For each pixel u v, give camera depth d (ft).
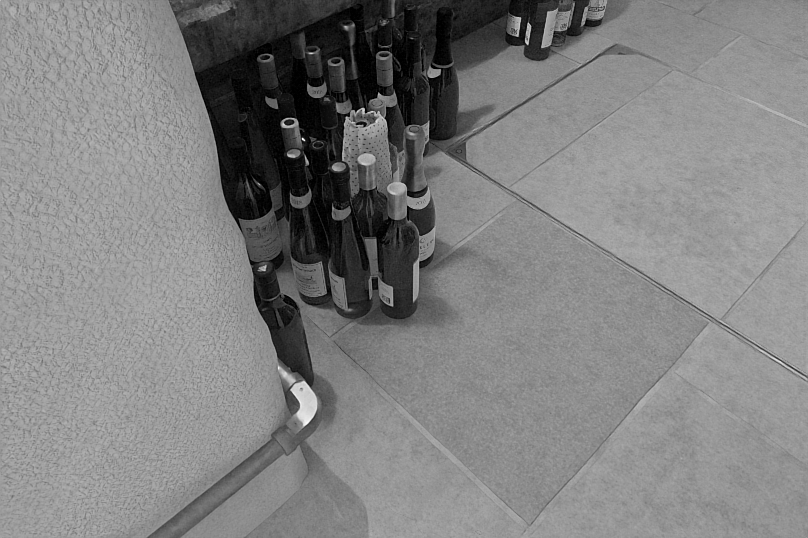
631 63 5.816
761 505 3.108
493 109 5.339
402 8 5.291
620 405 3.476
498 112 5.310
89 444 1.883
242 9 3.723
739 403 3.484
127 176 1.449
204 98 3.717
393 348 3.725
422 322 3.852
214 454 2.420
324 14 4.179
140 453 2.086
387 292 3.682
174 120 1.454
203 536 2.718
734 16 6.414
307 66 4.137
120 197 1.467
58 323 1.546
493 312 3.903
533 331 3.807
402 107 4.546
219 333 2.010
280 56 4.670
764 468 3.234
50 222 1.376
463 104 5.387
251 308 2.103
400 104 4.543
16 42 1.132
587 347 3.730
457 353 3.702
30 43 1.150
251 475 2.500
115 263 1.568
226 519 2.787
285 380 2.747
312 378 3.529
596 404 3.480
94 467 1.958
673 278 4.084
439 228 4.392
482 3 6.020
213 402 2.211
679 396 3.512
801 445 3.320
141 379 1.880
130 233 1.548
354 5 4.478
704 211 4.502
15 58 1.146
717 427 3.386
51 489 1.882
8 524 1.834
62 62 1.211
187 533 2.599
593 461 3.271
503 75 5.688
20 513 1.845
